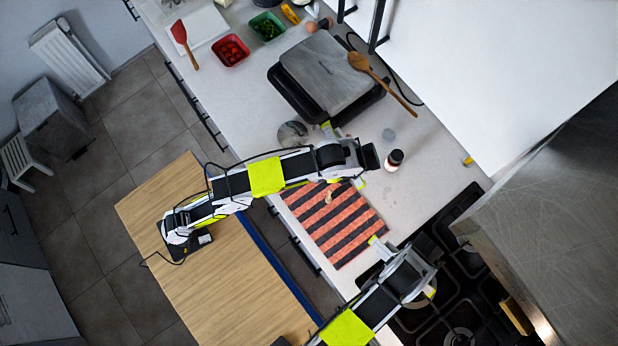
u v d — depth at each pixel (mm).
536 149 446
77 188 2142
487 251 419
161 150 2200
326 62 1176
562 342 364
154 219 1180
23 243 1784
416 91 651
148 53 2399
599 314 345
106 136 2237
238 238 1159
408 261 715
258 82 1295
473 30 436
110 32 2044
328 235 1138
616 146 374
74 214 2095
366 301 654
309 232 1142
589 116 430
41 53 1692
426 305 1069
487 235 404
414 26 537
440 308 1049
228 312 1095
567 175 385
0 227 1646
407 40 576
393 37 604
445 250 1114
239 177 827
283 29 1330
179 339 1889
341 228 1143
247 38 1351
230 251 1148
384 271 666
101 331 1896
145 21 1395
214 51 1300
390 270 652
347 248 1126
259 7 1393
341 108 1144
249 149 1225
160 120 2257
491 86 473
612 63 286
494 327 1040
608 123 405
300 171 798
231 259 1141
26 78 1838
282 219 1745
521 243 387
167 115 2265
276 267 1849
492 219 401
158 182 1216
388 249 823
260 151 1223
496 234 400
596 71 308
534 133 450
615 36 267
